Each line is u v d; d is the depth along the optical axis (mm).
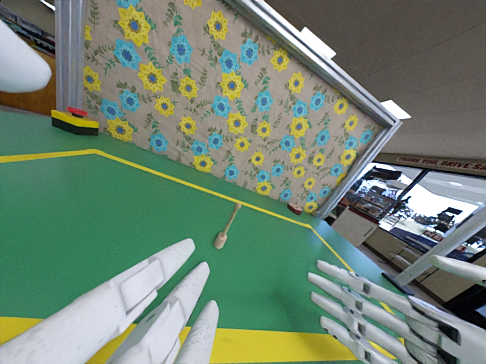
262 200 585
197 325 53
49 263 121
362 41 1277
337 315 122
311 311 194
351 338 116
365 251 2637
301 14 1297
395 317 106
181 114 490
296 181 667
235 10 400
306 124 561
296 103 524
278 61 463
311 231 501
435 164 2463
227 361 115
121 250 157
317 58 441
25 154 227
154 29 395
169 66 432
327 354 153
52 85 1513
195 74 449
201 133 524
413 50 1166
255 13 382
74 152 294
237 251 239
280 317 168
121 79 430
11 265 111
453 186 7068
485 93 1222
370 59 1398
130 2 368
